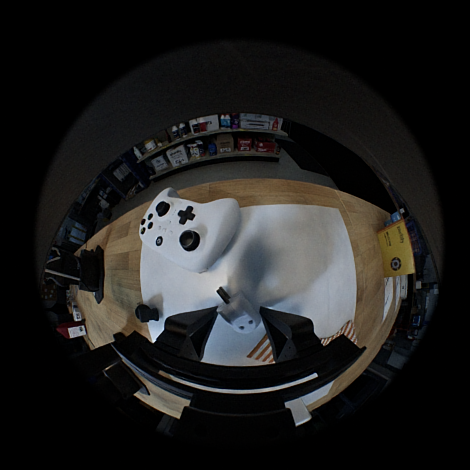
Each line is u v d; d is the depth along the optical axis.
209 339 0.107
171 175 1.327
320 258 0.142
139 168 0.915
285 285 0.132
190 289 0.130
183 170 1.320
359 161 0.542
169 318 0.051
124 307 0.106
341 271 0.133
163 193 0.121
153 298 0.122
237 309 0.093
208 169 1.316
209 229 0.102
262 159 1.352
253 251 0.146
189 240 0.088
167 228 0.103
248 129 0.796
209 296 0.128
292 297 0.127
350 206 0.185
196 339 0.065
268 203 0.171
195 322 0.059
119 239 0.153
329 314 0.112
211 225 0.103
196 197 0.175
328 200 0.182
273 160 1.364
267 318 0.089
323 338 0.093
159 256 0.143
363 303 0.104
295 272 0.137
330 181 1.373
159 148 0.739
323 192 0.189
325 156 1.262
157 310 0.110
